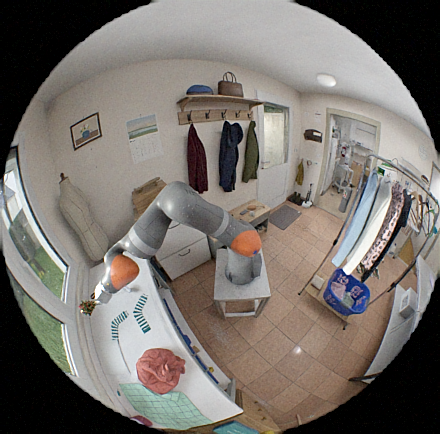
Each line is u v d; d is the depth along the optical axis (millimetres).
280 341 914
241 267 812
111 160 882
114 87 548
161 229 470
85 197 736
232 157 1468
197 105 1090
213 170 1576
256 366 732
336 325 840
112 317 483
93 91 434
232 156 1462
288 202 2924
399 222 338
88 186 823
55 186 515
